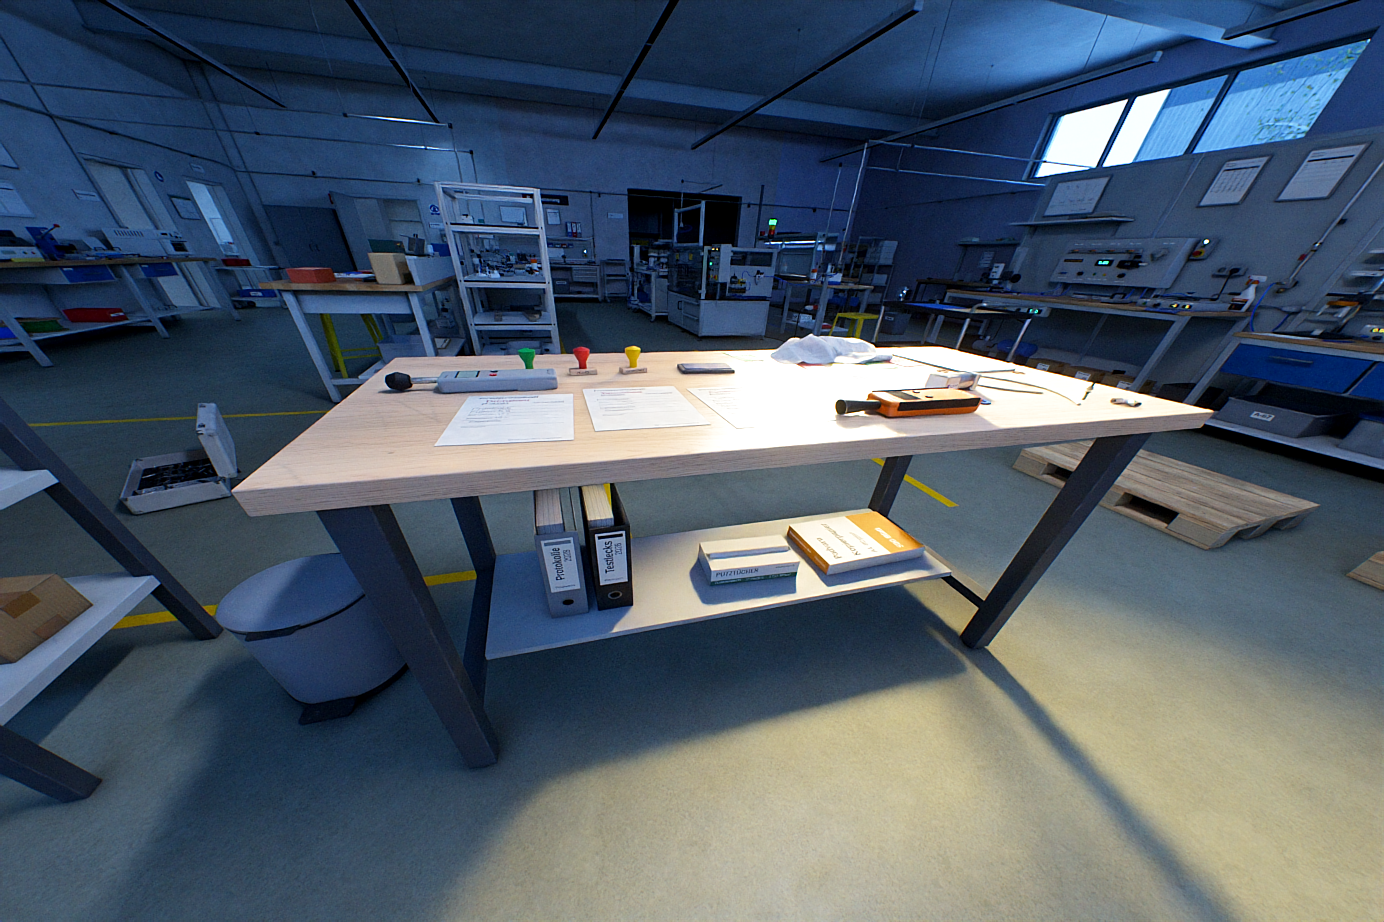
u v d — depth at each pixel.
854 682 1.119
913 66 5.848
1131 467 2.115
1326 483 2.314
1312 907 0.749
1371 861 0.811
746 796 0.874
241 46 5.380
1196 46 4.914
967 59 5.593
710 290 5.543
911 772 0.926
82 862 0.747
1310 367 2.388
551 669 1.124
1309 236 2.740
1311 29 4.206
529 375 0.728
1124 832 0.840
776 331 6.544
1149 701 1.099
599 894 0.733
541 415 0.625
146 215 5.756
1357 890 0.772
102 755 0.902
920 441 0.615
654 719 1.012
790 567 1.176
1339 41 4.125
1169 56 5.124
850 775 0.916
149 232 4.796
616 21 4.996
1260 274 2.946
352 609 0.921
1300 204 2.755
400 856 0.769
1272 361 2.510
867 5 4.502
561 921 0.702
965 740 0.992
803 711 1.043
